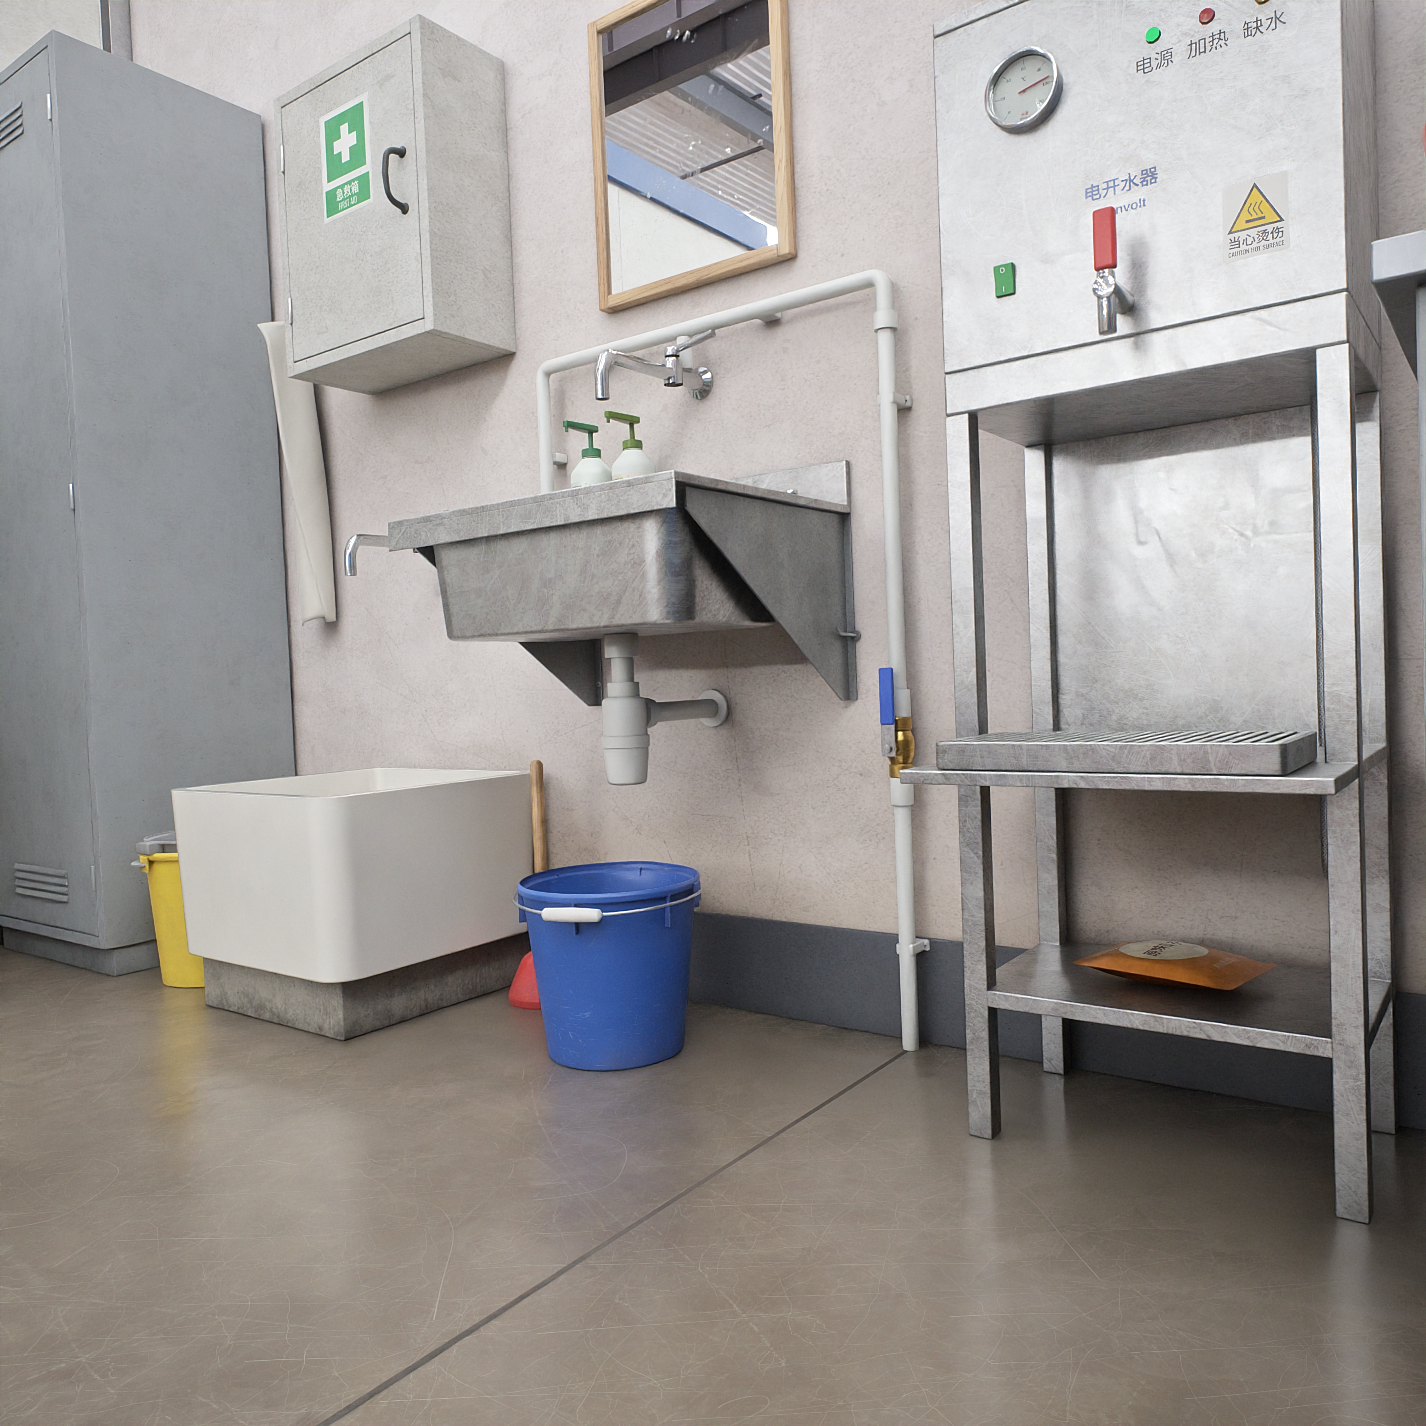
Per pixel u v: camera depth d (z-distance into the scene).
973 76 1.280
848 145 1.700
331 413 2.492
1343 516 1.082
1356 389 1.265
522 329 2.128
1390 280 0.778
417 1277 1.072
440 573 1.695
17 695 2.454
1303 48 1.083
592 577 1.512
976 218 1.286
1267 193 1.107
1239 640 1.389
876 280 1.625
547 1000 1.649
